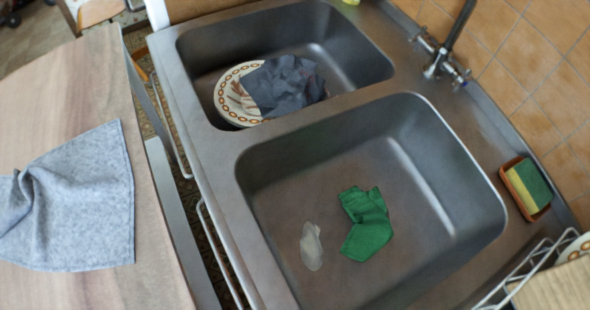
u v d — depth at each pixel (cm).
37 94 61.5
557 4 28.3
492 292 36.5
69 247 45.4
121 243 46.2
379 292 52.9
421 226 59.2
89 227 47.1
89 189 48.5
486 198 47.7
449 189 56.2
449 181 55.4
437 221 59.6
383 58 59.1
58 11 217.4
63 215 47.8
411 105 56.4
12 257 43.7
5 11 210.6
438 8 52.0
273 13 66.1
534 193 41.0
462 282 38.6
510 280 36.2
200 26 60.9
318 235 58.1
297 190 62.0
